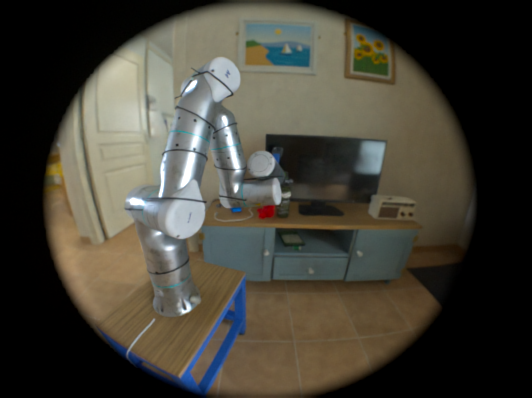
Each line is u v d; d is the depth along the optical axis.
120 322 0.495
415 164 1.309
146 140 2.204
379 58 1.058
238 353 0.785
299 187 1.155
